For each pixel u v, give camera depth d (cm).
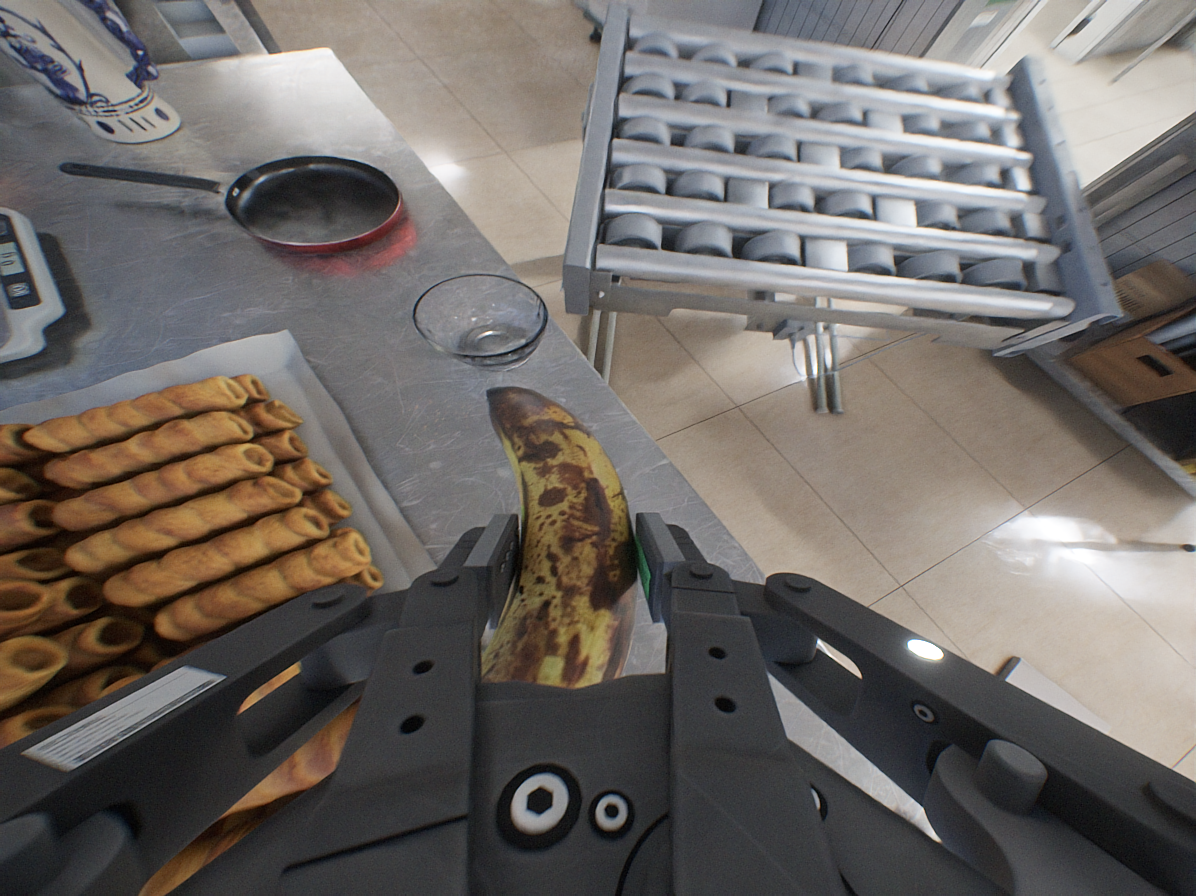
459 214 54.3
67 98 47.4
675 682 5.0
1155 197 139.7
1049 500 142.8
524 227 163.3
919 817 35.0
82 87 46.8
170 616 28.3
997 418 153.3
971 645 121.8
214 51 151.1
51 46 43.4
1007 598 128.3
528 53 205.7
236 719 5.4
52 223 47.4
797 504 132.4
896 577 127.0
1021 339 82.0
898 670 5.9
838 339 159.2
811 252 74.6
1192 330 129.2
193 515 30.6
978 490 141.3
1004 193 81.4
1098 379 136.9
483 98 189.5
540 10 220.9
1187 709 121.6
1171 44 288.3
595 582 10.5
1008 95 93.0
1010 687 5.6
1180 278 139.9
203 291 46.2
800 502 132.7
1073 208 79.0
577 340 146.5
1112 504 144.9
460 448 42.7
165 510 30.8
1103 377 135.5
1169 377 122.9
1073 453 151.1
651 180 74.1
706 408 141.8
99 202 49.1
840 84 86.4
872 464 140.6
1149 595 133.6
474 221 161.8
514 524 11.7
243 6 109.4
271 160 54.3
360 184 53.7
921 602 124.9
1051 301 74.3
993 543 134.6
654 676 5.8
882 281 71.6
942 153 84.9
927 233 76.1
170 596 29.9
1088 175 218.2
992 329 80.6
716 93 82.6
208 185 48.1
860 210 76.9
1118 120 242.4
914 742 5.8
